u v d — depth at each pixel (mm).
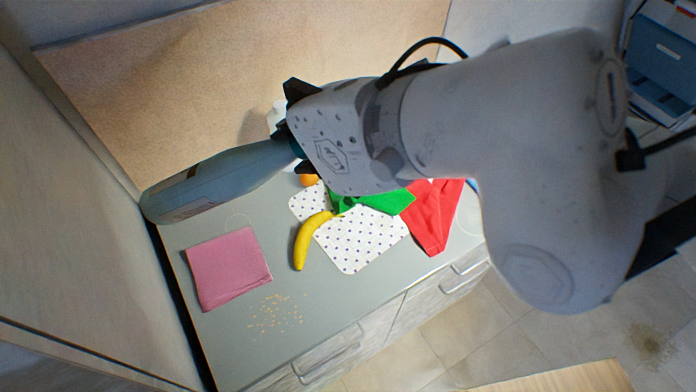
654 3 1799
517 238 209
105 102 756
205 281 854
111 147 836
